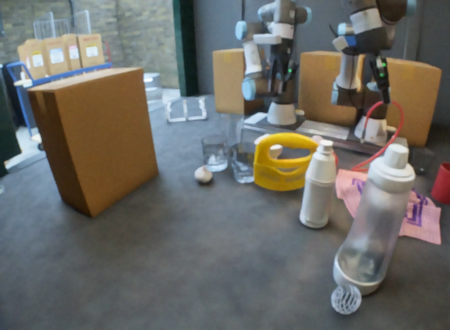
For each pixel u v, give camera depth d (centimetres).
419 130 92.8
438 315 33.3
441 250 46.1
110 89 59.1
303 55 105.0
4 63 303.9
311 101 112.1
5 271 43.9
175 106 160.4
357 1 45.0
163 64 505.6
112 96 60.2
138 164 73.2
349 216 59.7
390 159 31.6
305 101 113.6
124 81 62.3
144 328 36.4
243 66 123.8
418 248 47.7
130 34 513.5
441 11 96.9
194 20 168.4
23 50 195.2
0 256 47.6
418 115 90.7
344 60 78.9
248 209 64.4
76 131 53.4
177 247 53.2
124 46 537.0
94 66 239.2
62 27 405.9
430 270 42.0
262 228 57.9
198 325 37.2
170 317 38.4
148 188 74.6
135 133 69.8
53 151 58.5
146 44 504.4
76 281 43.9
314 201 53.4
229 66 127.5
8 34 322.4
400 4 47.4
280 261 48.8
